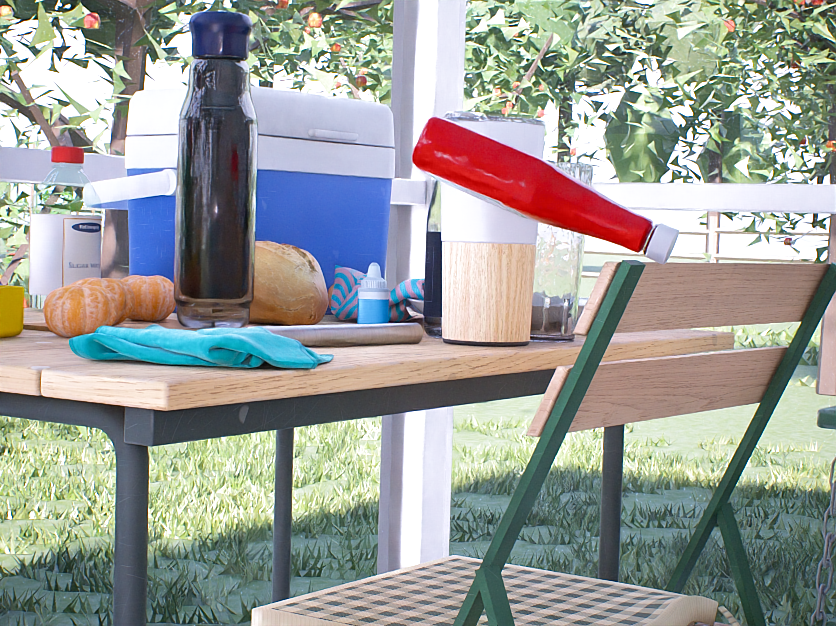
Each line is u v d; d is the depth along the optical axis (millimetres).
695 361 1353
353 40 8801
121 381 958
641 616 1441
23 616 3784
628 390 1281
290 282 1477
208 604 4141
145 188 1682
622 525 5459
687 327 1305
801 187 2260
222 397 980
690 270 1255
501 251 1308
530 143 1311
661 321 1262
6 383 1015
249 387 1001
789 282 1422
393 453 2653
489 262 1308
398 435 2646
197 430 1021
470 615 1246
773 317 1435
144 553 1028
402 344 1313
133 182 1694
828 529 5331
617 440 1661
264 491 5838
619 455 1663
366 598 1484
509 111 15789
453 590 1528
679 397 1366
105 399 966
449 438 2682
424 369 1166
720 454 7145
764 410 1508
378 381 1118
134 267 1722
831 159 10028
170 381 942
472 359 1221
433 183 2601
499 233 1306
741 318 1381
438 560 1667
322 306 1496
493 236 1306
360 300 1408
